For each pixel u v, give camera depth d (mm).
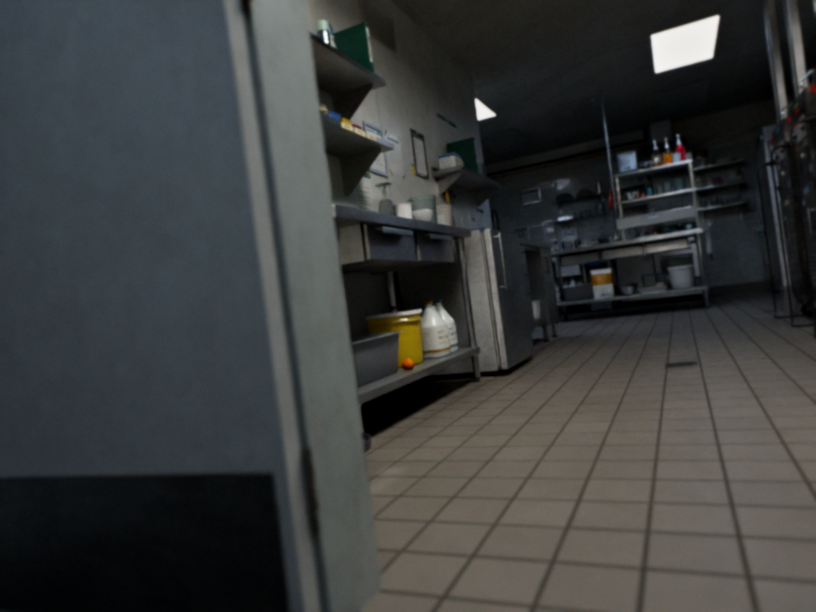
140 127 943
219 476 913
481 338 3498
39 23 1019
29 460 1081
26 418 1080
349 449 1022
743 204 8610
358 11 3780
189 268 919
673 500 1292
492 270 3449
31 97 1035
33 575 1088
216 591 925
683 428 1854
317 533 921
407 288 3684
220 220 891
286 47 997
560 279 7898
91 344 1008
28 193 1050
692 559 1025
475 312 3505
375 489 1638
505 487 1514
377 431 2392
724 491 1307
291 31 1017
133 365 973
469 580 1049
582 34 5327
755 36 5961
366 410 2917
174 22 907
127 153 957
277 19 983
